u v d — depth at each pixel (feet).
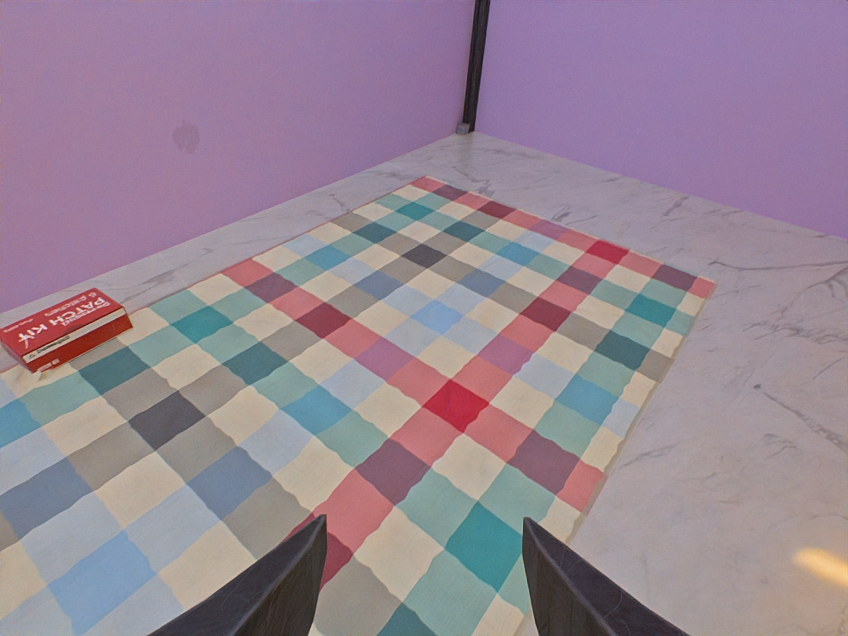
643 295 1.783
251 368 1.398
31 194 1.460
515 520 1.077
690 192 2.508
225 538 1.016
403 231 2.071
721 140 2.315
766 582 1.007
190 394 1.313
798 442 1.293
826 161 2.115
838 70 1.960
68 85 1.415
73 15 1.357
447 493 1.120
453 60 2.755
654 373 1.465
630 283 1.841
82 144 1.505
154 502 1.071
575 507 1.109
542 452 1.221
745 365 1.517
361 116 2.378
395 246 1.967
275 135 2.035
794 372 1.504
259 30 1.785
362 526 1.049
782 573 1.023
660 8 2.221
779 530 1.097
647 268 1.931
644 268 1.930
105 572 0.956
